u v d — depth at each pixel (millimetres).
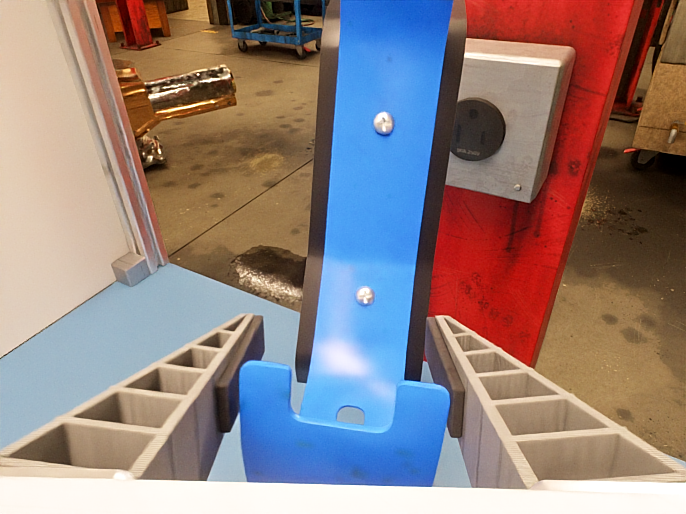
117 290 574
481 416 69
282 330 509
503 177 424
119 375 467
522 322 576
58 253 515
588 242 1846
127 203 541
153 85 2412
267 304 544
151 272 595
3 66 423
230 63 4254
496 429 61
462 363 82
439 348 93
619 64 439
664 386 1291
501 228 527
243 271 1771
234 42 4946
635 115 2880
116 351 493
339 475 90
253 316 110
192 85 2447
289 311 533
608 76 404
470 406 75
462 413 80
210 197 2245
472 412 74
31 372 474
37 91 452
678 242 1826
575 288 1630
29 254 488
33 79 447
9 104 435
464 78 398
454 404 79
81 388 455
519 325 581
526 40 422
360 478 90
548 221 496
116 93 489
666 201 2074
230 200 2215
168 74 4027
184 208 2169
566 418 70
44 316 520
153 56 4568
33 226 484
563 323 1497
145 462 55
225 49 4703
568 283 1652
